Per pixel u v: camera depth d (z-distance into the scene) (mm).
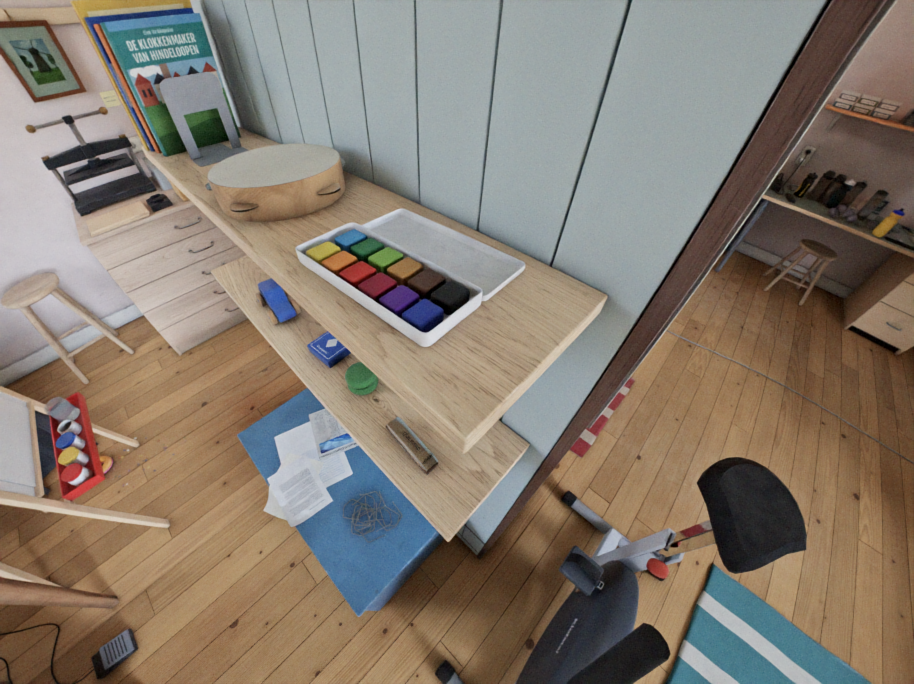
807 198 2297
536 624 1154
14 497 801
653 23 157
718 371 2012
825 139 2228
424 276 254
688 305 2457
